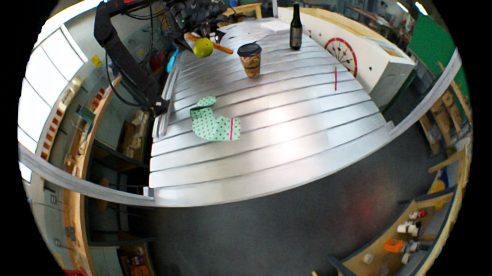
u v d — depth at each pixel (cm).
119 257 44.6
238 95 42.6
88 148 49.8
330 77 40.2
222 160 33.0
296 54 49.7
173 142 38.6
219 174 31.3
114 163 116.4
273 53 52.2
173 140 39.0
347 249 59.5
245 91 42.9
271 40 59.5
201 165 33.3
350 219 73.3
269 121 35.8
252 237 85.9
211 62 57.2
